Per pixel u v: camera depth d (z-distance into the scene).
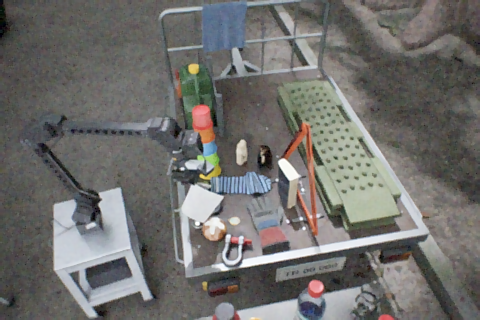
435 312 1.896
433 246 2.030
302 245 1.447
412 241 1.502
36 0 4.653
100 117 3.014
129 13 4.375
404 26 3.941
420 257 2.042
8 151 2.742
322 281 2.016
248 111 2.038
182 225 1.514
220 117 1.776
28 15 4.355
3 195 2.449
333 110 1.902
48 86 3.328
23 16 4.337
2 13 4.042
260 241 1.440
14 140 2.826
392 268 2.067
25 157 2.697
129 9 4.453
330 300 1.158
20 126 2.941
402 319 1.872
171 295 1.965
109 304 1.933
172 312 1.899
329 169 1.612
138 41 3.893
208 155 1.591
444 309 1.896
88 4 4.561
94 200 1.508
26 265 2.093
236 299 1.948
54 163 1.342
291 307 1.143
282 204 1.588
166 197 2.424
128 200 2.413
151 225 2.276
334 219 1.532
